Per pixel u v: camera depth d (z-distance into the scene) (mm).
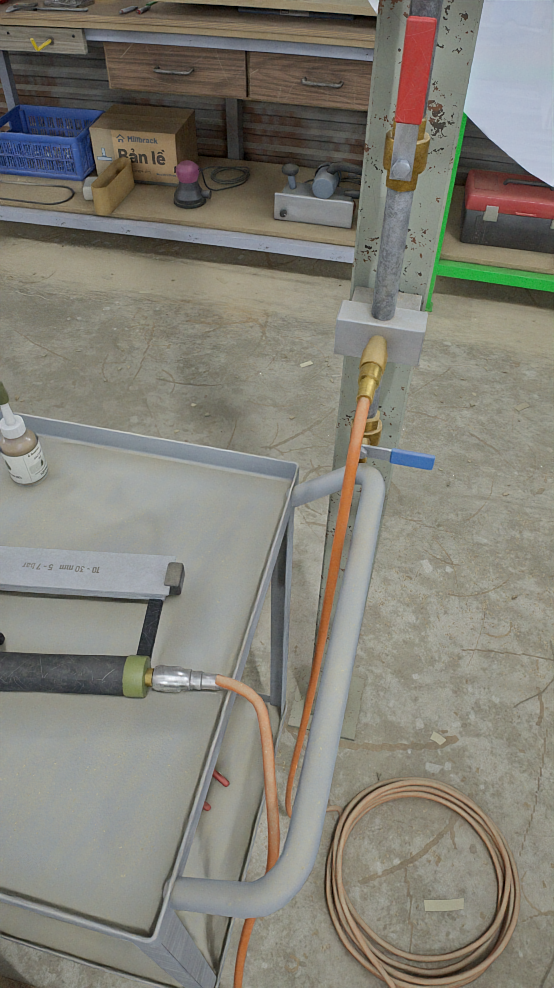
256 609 665
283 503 794
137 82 2068
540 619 1579
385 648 1528
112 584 670
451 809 1299
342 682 540
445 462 1910
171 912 541
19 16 1944
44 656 614
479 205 2212
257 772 1223
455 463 1907
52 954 1025
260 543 756
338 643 561
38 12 1929
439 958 1126
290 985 1109
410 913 1181
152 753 601
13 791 577
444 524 1763
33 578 675
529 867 1230
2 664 605
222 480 817
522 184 2220
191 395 2088
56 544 752
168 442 819
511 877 1202
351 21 1861
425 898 1197
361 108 1978
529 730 1403
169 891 501
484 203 2204
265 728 580
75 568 684
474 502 1813
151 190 2570
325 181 2268
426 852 1248
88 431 839
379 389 672
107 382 2126
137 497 798
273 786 561
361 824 1281
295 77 1956
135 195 2542
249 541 758
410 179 488
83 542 755
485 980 1112
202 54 1965
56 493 802
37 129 2791
